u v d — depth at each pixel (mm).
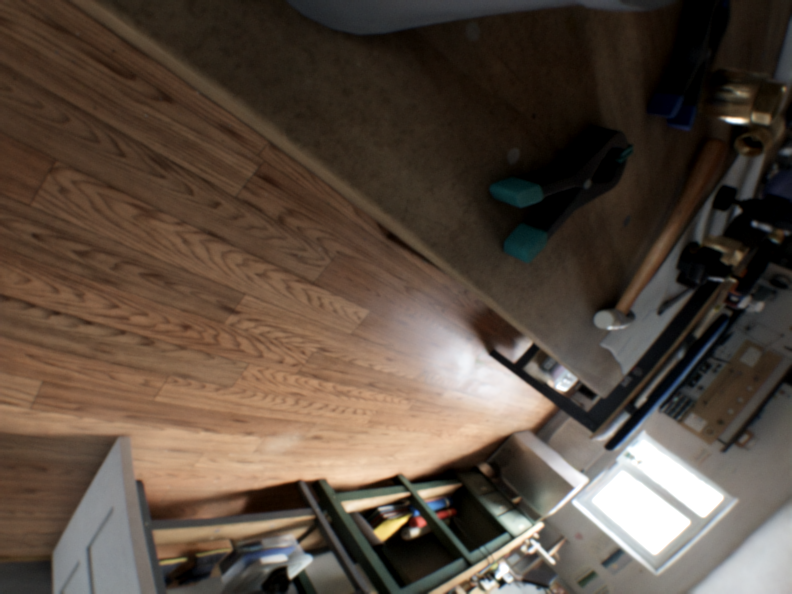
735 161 429
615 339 515
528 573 2651
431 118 145
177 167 779
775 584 1705
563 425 4039
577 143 203
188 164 789
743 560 2328
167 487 1333
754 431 2950
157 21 79
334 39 107
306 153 127
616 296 409
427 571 2477
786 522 2229
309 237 1092
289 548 1550
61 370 859
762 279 3395
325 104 119
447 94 142
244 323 1131
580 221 262
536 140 187
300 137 122
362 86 122
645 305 518
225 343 1131
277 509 1912
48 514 1058
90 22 525
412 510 2437
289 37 100
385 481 2494
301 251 1104
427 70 131
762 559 2094
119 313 882
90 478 1092
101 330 875
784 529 2171
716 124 323
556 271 283
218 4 84
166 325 981
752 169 520
